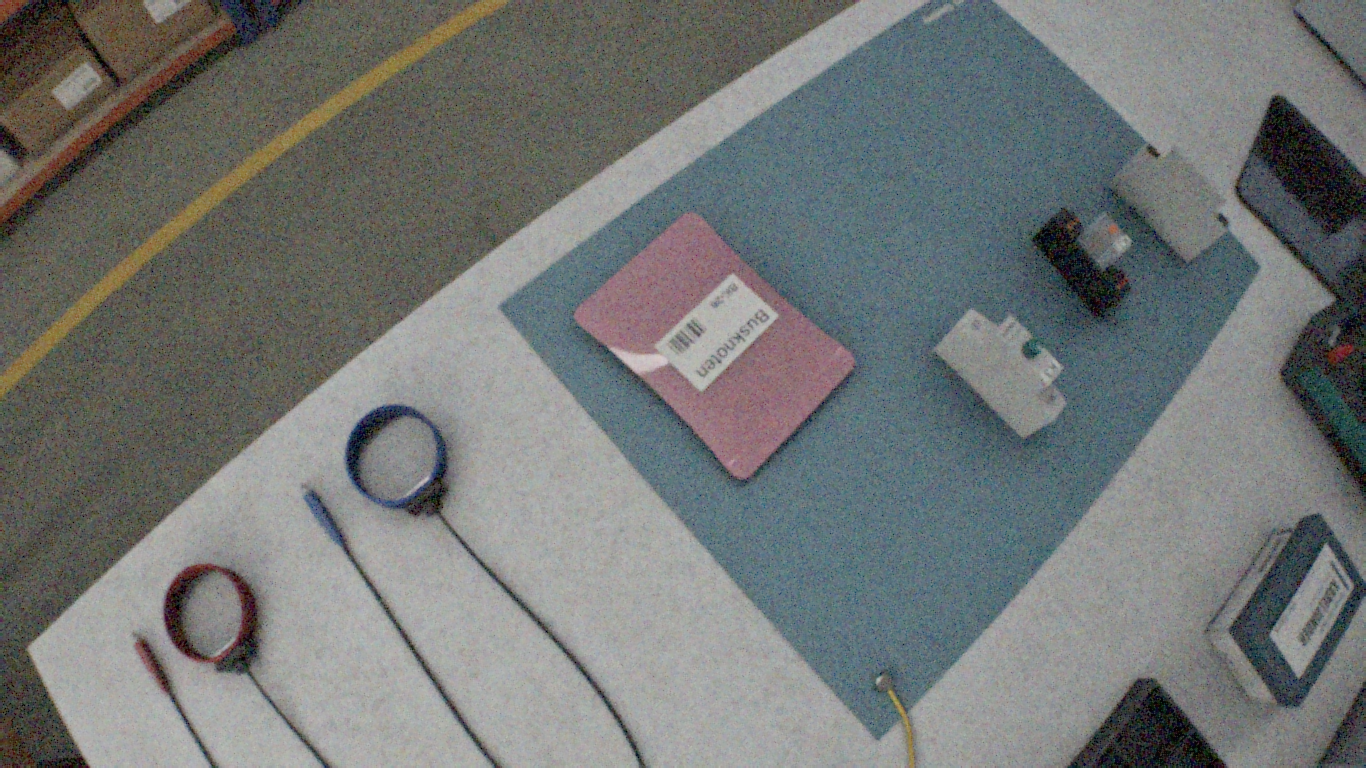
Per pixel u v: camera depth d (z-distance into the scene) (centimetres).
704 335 49.7
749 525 48.3
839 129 57.4
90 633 44.2
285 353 145.2
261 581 46.2
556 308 52.2
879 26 61.2
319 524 47.5
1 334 144.3
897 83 59.1
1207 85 61.9
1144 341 53.0
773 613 46.6
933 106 58.5
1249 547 48.6
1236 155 59.5
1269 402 52.2
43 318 145.8
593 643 46.0
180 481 136.6
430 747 43.6
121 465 136.8
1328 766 42.6
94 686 43.1
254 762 42.6
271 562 46.6
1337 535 48.9
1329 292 55.7
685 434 49.9
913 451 50.0
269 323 147.0
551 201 156.6
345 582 46.4
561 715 44.6
